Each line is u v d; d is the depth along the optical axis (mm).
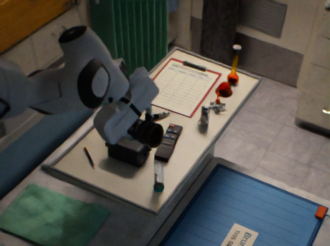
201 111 1679
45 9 2980
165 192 1512
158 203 1481
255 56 3500
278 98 3444
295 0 3096
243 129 3194
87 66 1035
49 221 1730
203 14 3166
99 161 1568
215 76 1917
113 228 1748
